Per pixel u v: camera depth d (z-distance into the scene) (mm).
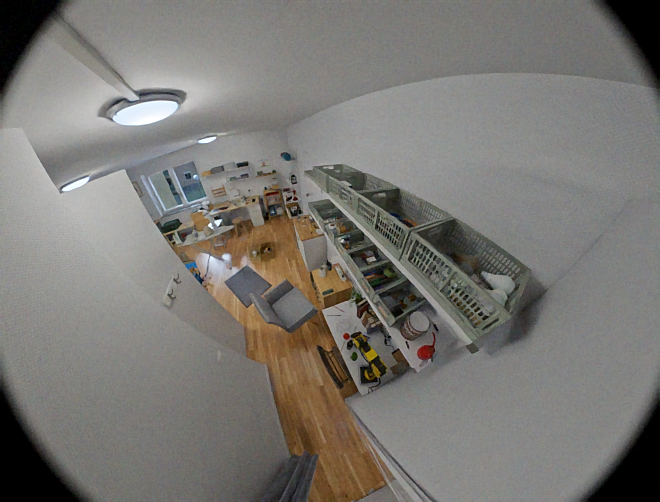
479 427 95
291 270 2855
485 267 410
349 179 962
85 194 259
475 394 172
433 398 279
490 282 310
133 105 207
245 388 891
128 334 277
